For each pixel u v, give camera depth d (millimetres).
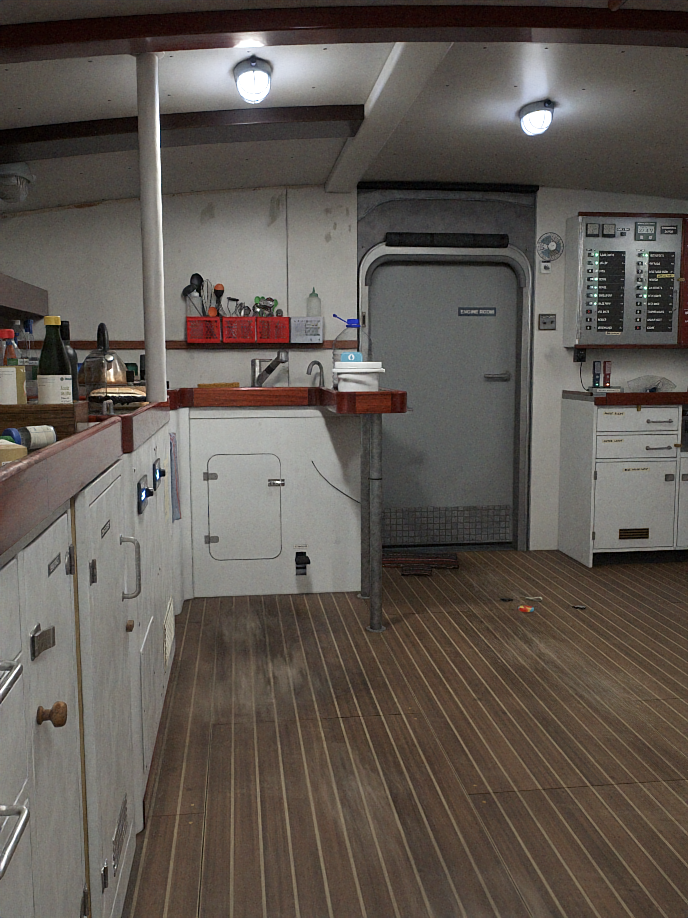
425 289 4697
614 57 2671
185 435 3788
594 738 2428
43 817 1111
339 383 3326
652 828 1960
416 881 1763
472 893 1723
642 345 4593
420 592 3968
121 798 1685
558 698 2716
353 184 4260
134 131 2995
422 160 4016
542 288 4673
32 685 1066
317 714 2600
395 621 3527
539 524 4826
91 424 1800
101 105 2826
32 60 2220
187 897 1713
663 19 2314
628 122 3382
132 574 1885
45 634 1087
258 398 3804
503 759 2302
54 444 1175
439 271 4695
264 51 2486
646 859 1838
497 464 4862
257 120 3042
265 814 2027
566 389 4756
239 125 3044
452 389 4780
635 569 4390
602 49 2601
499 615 3605
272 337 4424
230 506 3873
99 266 4366
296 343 4517
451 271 4704
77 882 1329
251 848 1885
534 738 2429
